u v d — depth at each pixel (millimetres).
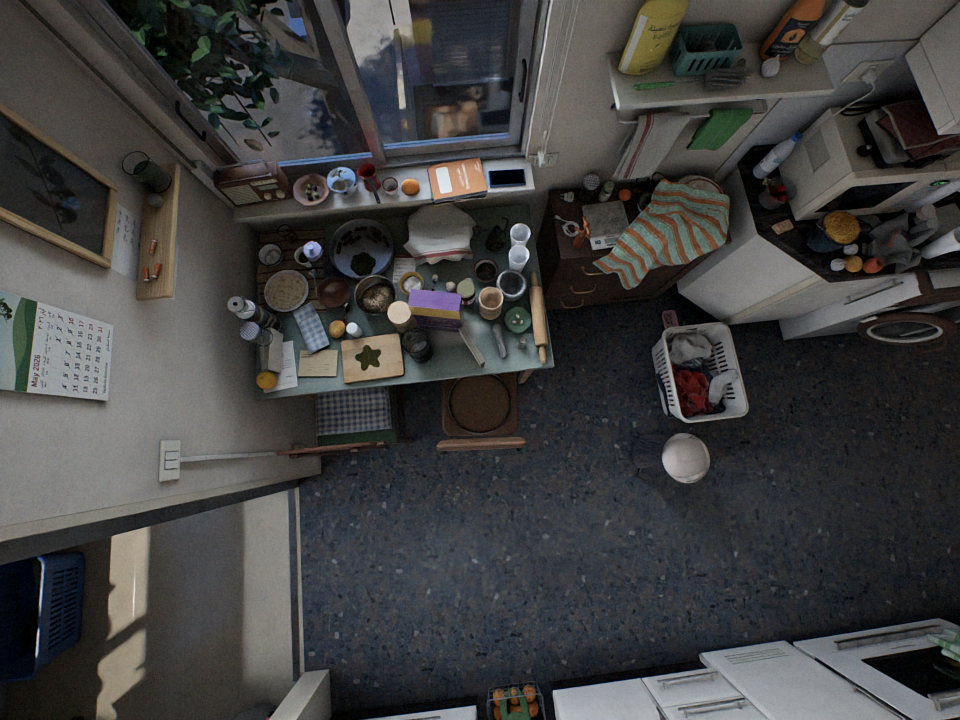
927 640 1808
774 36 1069
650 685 1850
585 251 1676
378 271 1661
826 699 1610
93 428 933
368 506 2223
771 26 1100
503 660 2071
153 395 1125
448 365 1624
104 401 970
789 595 2141
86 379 921
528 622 2108
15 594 2114
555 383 2370
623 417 2332
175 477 1162
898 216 1554
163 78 1080
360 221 1723
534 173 1636
